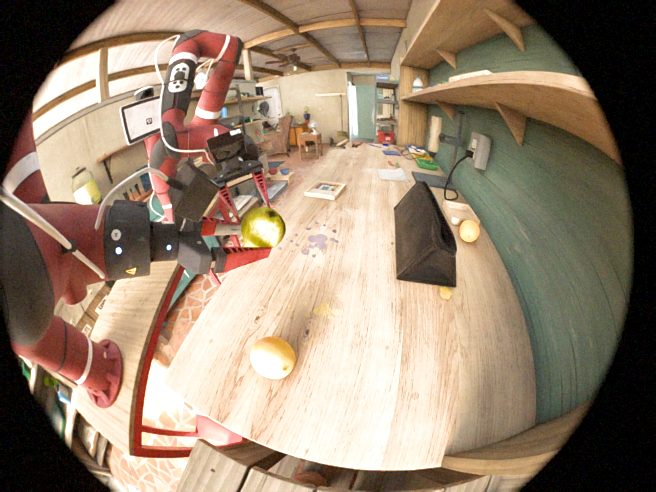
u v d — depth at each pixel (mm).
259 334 312
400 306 335
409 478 317
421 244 344
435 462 112
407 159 1058
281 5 805
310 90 4482
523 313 253
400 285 372
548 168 178
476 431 127
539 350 162
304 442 173
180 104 314
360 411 205
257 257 268
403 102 1102
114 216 119
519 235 311
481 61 277
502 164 367
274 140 4153
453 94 355
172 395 801
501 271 357
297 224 559
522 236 298
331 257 448
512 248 339
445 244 279
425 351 261
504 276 343
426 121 1139
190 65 288
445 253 280
